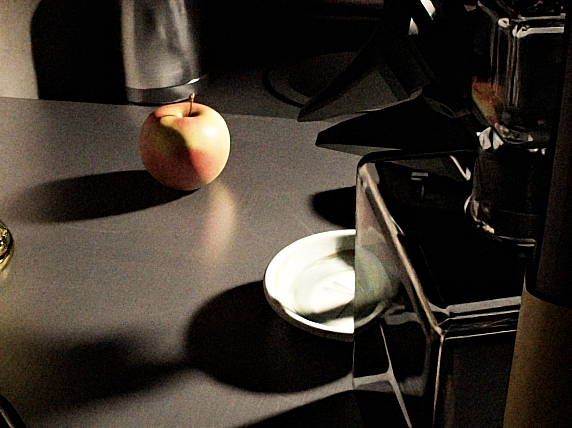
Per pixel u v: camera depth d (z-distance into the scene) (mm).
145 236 570
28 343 479
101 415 430
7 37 808
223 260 544
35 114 737
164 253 552
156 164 593
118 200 610
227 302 508
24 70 845
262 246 556
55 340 481
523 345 134
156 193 617
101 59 1009
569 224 127
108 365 463
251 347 473
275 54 999
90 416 430
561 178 129
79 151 675
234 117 718
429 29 432
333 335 447
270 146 673
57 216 594
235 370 458
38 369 461
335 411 430
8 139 698
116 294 517
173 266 540
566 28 136
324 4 1198
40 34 867
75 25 937
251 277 528
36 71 868
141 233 573
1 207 606
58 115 733
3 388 448
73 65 944
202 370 458
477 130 452
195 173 594
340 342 475
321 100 483
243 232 571
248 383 449
